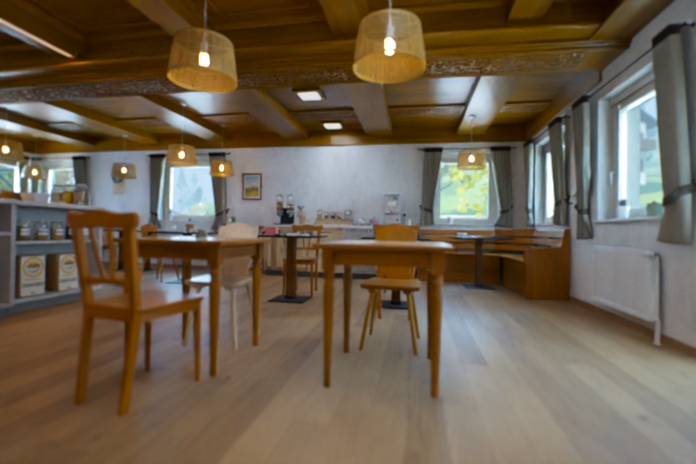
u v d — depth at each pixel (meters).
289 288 4.222
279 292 4.723
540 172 5.797
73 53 3.887
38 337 2.607
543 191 5.786
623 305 3.102
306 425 1.516
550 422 1.565
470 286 5.436
